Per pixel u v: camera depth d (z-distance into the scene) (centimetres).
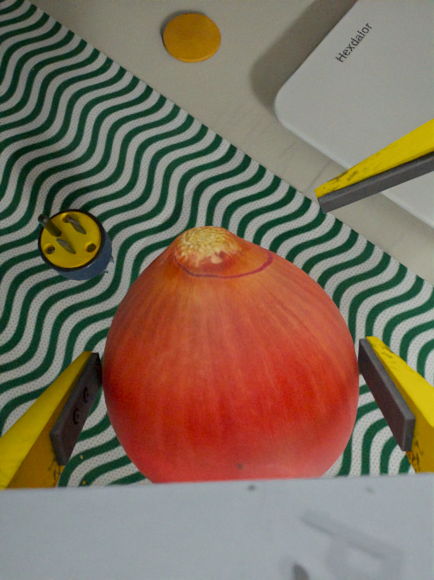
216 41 32.3
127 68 32.2
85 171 29.9
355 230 29.3
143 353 9.4
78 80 31.7
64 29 32.8
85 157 30.2
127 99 31.4
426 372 27.0
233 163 30.3
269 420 8.8
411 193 28.1
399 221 29.5
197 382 8.8
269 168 30.4
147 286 9.9
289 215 29.4
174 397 9.0
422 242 29.2
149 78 32.0
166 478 9.8
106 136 30.6
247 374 8.8
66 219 24.9
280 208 29.5
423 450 8.2
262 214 29.4
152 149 30.4
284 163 30.5
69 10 33.4
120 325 10.2
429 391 8.8
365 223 29.5
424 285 28.3
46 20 32.9
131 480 25.2
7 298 27.7
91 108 31.2
